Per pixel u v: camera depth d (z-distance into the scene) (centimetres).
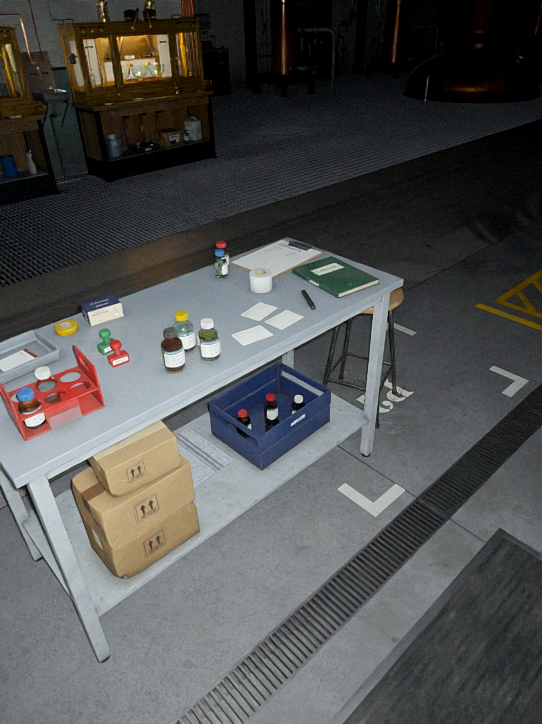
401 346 312.7
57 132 621.8
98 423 128.5
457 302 356.1
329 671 162.0
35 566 195.1
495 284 377.0
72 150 641.5
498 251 425.6
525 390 275.0
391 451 240.3
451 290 370.9
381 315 196.6
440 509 212.4
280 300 179.3
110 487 146.6
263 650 167.8
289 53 1133.0
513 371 289.2
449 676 159.6
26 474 115.4
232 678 161.1
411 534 202.8
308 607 183.9
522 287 372.1
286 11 1089.6
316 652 166.8
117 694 158.1
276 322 166.8
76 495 159.0
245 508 187.7
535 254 418.9
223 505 188.8
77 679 161.9
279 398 237.8
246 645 169.2
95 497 151.4
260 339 158.6
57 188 586.3
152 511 159.0
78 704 156.1
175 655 167.2
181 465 161.1
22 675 163.2
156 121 679.5
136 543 159.9
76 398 127.5
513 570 188.7
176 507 166.1
